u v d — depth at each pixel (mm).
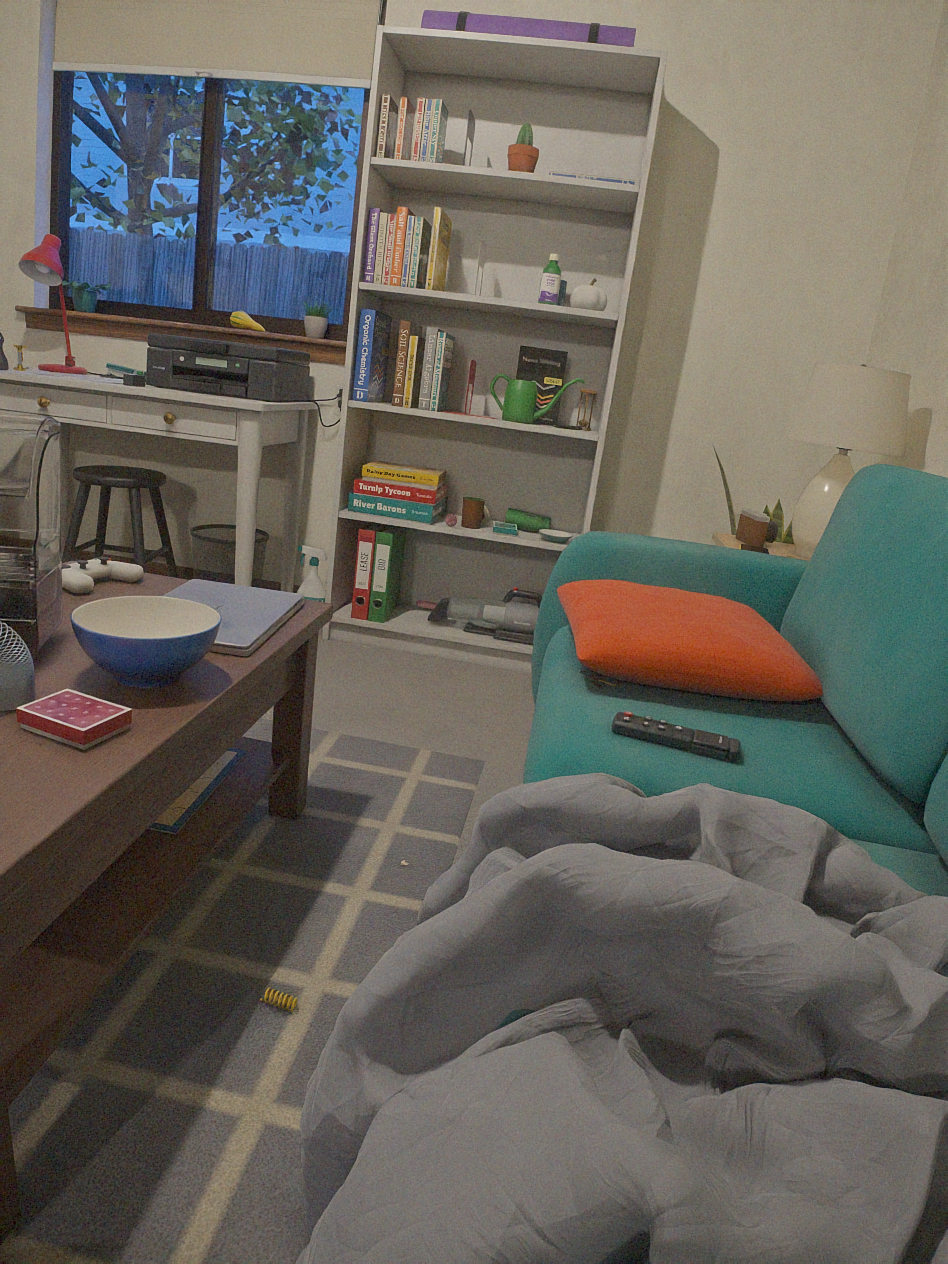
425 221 2316
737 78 2314
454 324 2592
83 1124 890
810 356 2499
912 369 2098
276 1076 997
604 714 1187
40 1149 852
